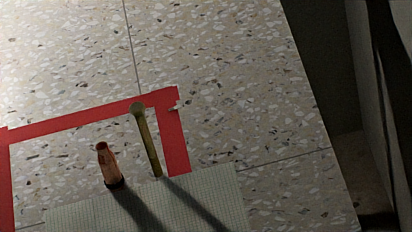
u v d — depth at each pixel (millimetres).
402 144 2087
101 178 1609
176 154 1614
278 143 1591
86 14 1884
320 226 1472
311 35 2467
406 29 1731
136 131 1663
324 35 2473
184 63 1749
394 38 1869
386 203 2504
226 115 1650
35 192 1615
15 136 1705
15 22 1906
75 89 1755
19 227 1573
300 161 1559
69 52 1822
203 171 1580
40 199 1603
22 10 1926
